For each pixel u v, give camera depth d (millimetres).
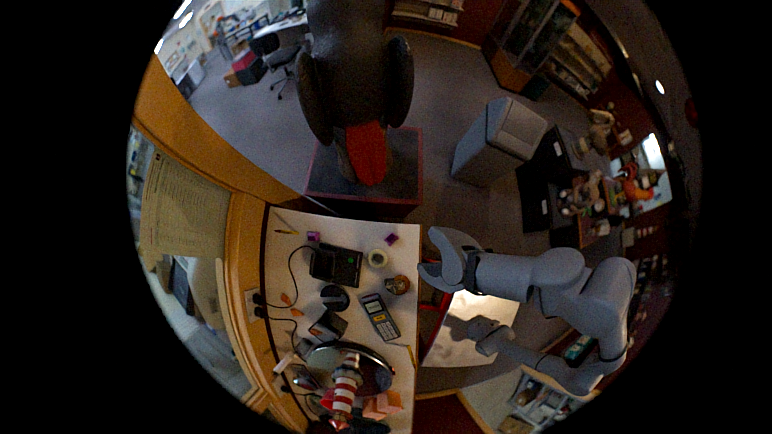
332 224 449
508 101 779
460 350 339
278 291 321
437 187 1422
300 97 210
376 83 279
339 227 451
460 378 704
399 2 1900
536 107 2330
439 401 454
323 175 692
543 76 1940
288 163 1244
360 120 356
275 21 1086
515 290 141
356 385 169
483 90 2107
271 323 255
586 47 1569
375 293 384
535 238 1404
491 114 939
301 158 1287
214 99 1258
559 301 94
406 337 349
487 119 979
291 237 404
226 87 1390
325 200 756
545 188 1218
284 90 1532
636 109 1439
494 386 605
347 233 449
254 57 1270
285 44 1410
